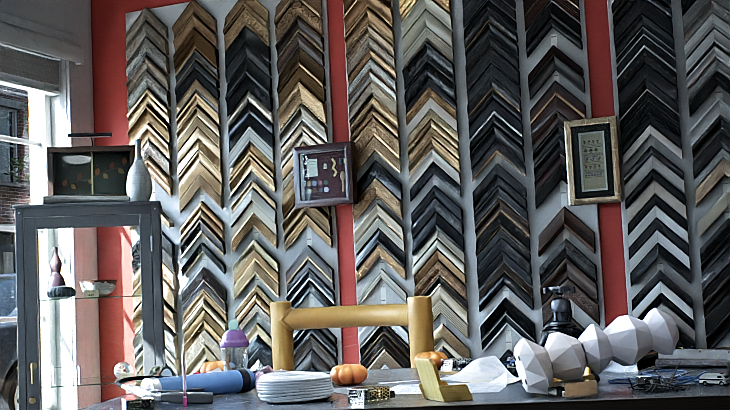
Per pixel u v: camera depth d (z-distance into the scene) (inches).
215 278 184.64
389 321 147.40
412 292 169.80
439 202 167.82
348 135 176.47
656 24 155.79
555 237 159.91
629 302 156.02
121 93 195.56
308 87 178.43
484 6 167.25
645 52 156.16
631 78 157.07
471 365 106.69
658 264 154.63
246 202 181.76
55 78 189.99
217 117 185.34
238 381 100.37
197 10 188.40
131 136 192.52
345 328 174.66
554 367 85.80
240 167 182.78
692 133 152.93
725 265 149.88
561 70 161.40
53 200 163.51
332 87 178.18
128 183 167.50
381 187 171.76
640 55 156.48
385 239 171.58
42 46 181.87
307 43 178.93
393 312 146.30
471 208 166.64
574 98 160.17
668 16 155.52
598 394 85.34
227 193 184.66
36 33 181.20
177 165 189.15
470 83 166.93
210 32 186.63
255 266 180.61
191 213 186.65
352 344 173.99
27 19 182.72
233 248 182.48
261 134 181.64
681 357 105.33
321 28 178.23
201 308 184.10
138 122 191.83
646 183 154.89
